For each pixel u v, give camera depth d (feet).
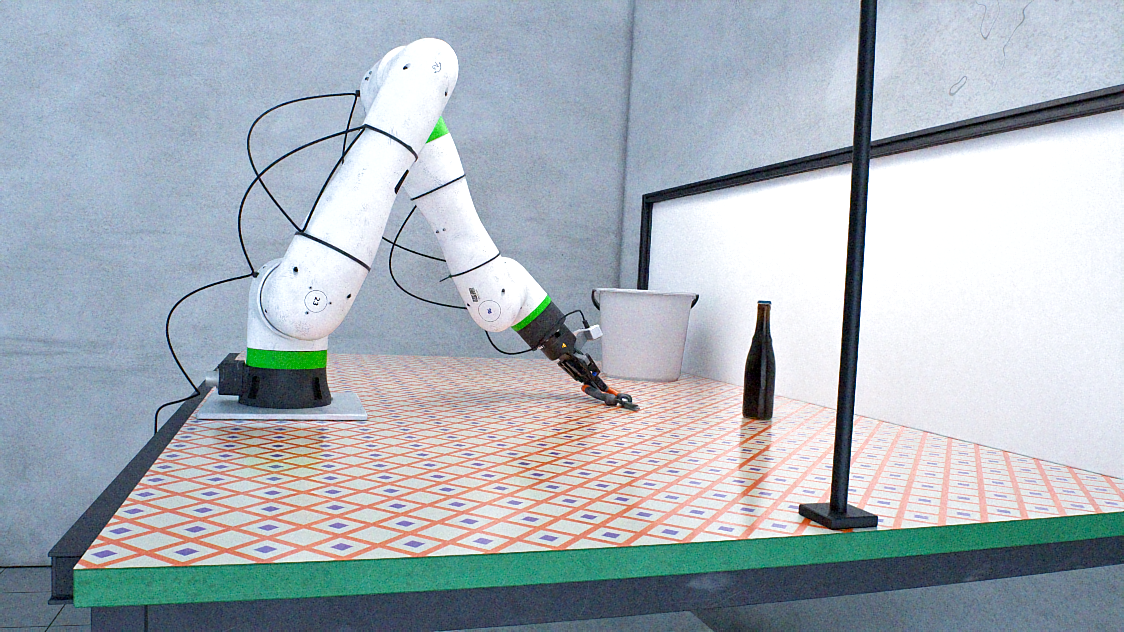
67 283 9.397
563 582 2.347
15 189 9.173
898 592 5.900
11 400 9.259
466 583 2.251
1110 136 3.850
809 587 2.661
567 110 11.226
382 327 10.580
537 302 5.455
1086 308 3.950
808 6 7.328
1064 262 4.082
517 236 11.088
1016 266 4.372
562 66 11.174
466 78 10.769
